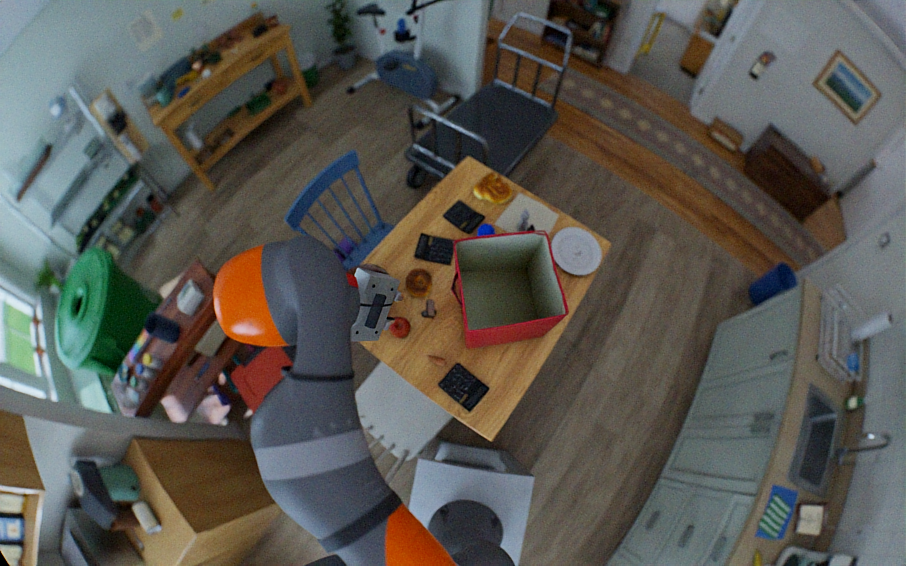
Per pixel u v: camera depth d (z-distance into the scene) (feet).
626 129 9.298
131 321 3.077
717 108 9.665
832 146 7.197
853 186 9.414
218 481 2.689
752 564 1.841
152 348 2.693
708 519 2.881
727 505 2.775
